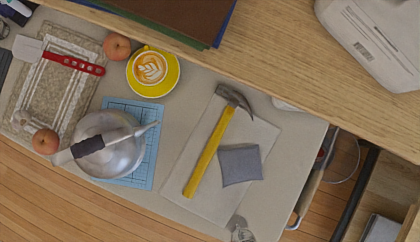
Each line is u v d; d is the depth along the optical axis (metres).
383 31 0.297
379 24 0.294
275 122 0.916
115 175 0.820
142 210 1.797
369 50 0.348
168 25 0.380
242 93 0.918
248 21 0.399
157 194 0.907
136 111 0.912
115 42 0.846
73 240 1.788
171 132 0.914
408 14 0.244
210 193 0.906
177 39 0.386
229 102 0.891
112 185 0.908
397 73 0.335
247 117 0.913
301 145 0.914
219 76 0.919
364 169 1.571
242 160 0.885
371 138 0.395
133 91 0.917
